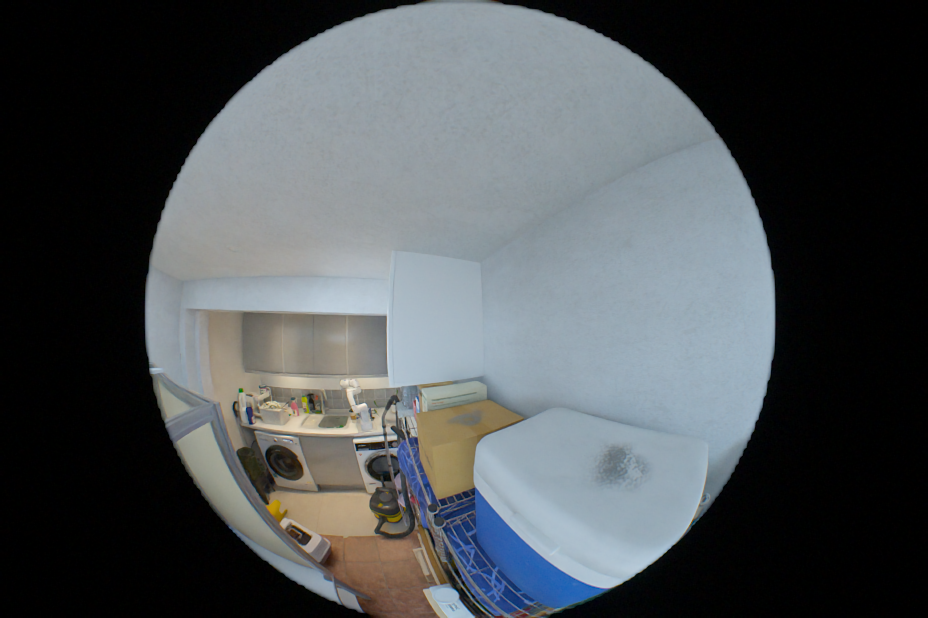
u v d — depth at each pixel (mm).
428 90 126
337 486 1178
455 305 771
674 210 148
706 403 88
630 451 122
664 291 200
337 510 858
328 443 1241
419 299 704
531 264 547
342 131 165
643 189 197
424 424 439
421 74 96
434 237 601
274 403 1145
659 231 192
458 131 209
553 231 455
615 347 298
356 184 306
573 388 388
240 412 791
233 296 571
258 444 886
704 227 96
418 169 296
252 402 970
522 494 122
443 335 733
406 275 690
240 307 601
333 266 767
